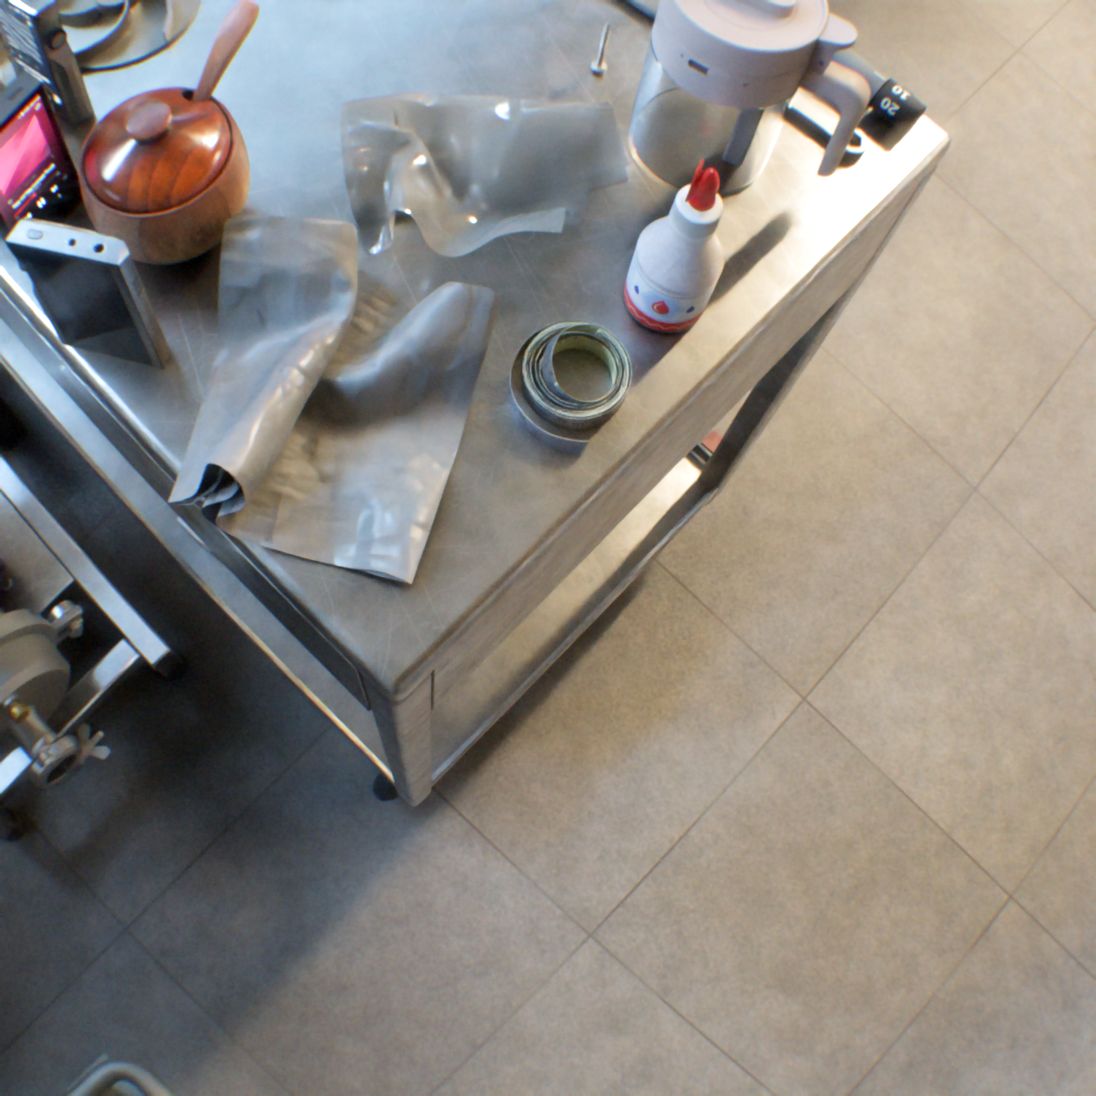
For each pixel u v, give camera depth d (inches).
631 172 27.45
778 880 55.80
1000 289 66.78
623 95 28.13
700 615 59.35
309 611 23.91
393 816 55.25
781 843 56.35
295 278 24.31
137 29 27.56
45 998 50.88
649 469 28.67
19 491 51.73
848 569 60.72
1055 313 66.73
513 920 54.29
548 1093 51.92
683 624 59.14
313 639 26.87
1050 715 59.34
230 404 24.51
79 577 50.85
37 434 59.14
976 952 55.34
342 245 24.38
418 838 55.05
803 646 59.33
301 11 28.23
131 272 21.33
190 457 24.26
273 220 24.11
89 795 54.12
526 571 24.72
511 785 56.16
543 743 56.87
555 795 56.19
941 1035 53.94
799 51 22.15
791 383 42.86
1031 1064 53.65
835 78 23.43
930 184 68.56
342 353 25.21
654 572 59.79
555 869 55.16
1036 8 75.03
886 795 57.43
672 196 27.35
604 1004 53.43
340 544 24.10
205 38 27.78
